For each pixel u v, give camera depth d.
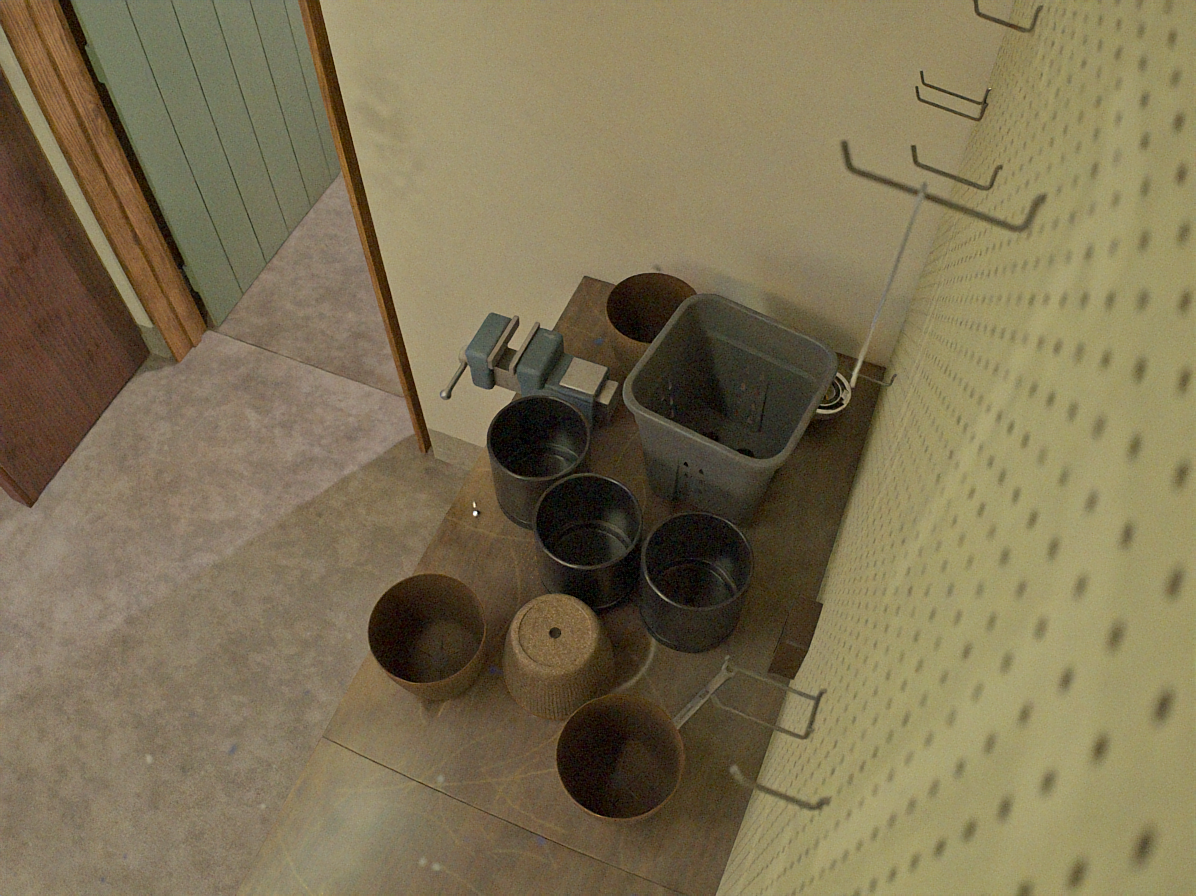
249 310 2.943
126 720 2.180
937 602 0.398
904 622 0.471
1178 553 0.161
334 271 3.033
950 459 0.503
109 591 2.382
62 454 2.577
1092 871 0.147
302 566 2.428
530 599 1.388
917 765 0.320
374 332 2.880
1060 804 0.175
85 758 2.121
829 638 0.903
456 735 1.272
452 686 1.218
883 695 0.454
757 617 1.368
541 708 1.256
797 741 0.840
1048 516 0.264
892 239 1.407
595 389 1.486
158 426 2.688
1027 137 0.579
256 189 2.855
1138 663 0.163
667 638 1.311
